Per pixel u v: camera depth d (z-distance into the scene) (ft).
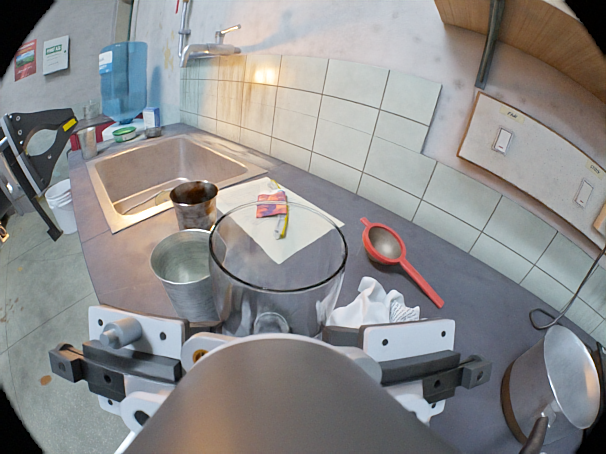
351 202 1.725
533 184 0.928
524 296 1.163
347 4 1.191
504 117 0.901
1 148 0.216
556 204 0.860
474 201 1.302
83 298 3.089
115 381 0.169
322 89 1.620
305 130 1.880
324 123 1.747
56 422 1.254
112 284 0.798
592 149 0.647
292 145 2.030
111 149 1.998
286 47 1.644
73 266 3.529
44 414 1.203
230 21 1.809
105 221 1.094
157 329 0.219
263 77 1.880
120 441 1.618
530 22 0.411
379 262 1.144
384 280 1.127
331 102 1.629
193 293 0.604
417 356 0.261
